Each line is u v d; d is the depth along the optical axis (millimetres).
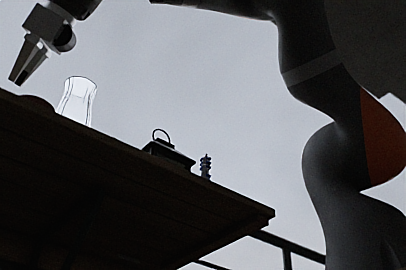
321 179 987
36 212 895
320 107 1001
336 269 840
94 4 892
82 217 907
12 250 941
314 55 975
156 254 1046
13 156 741
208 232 958
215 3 977
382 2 2672
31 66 891
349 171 983
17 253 944
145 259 1071
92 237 980
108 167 762
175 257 1044
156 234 963
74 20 887
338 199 929
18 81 883
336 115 986
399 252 810
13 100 639
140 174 778
